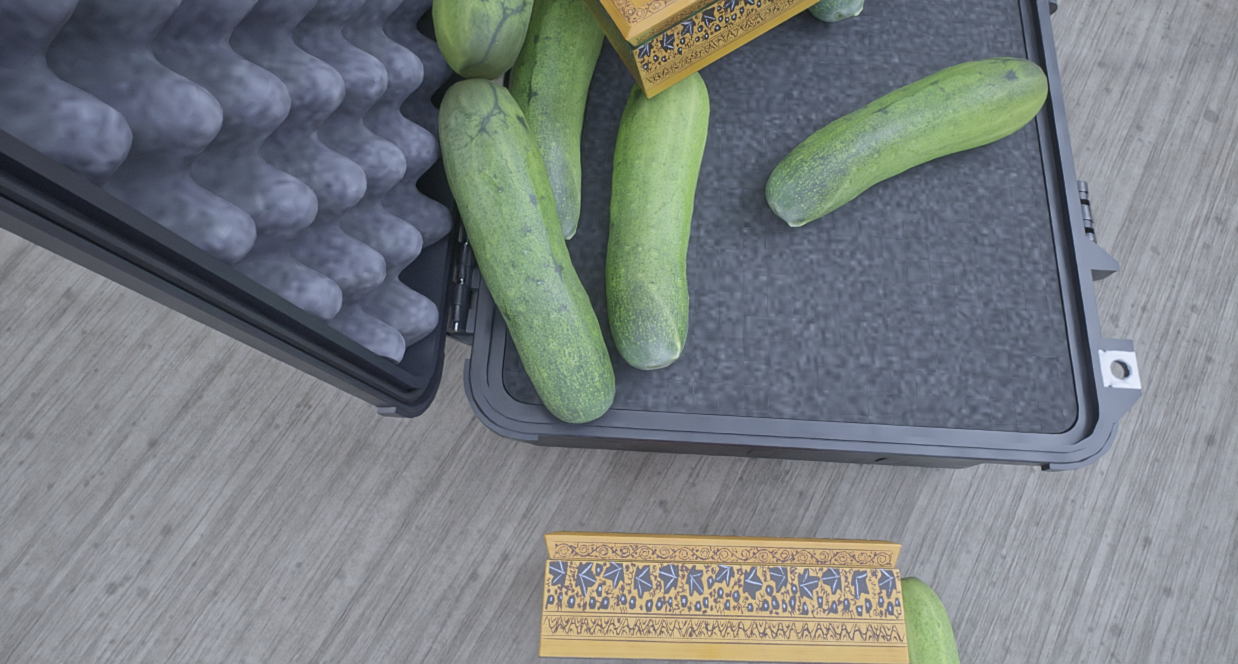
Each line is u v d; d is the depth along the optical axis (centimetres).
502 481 49.4
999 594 48.7
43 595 45.9
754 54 46.2
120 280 20.7
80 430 49.1
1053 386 40.4
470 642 46.2
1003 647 47.7
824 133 40.6
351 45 31.8
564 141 39.4
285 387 50.6
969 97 40.7
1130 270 56.5
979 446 38.4
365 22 34.2
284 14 27.6
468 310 39.6
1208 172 59.6
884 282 41.8
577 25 41.2
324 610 46.4
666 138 38.9
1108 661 47.7
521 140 35.4
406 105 38.9
